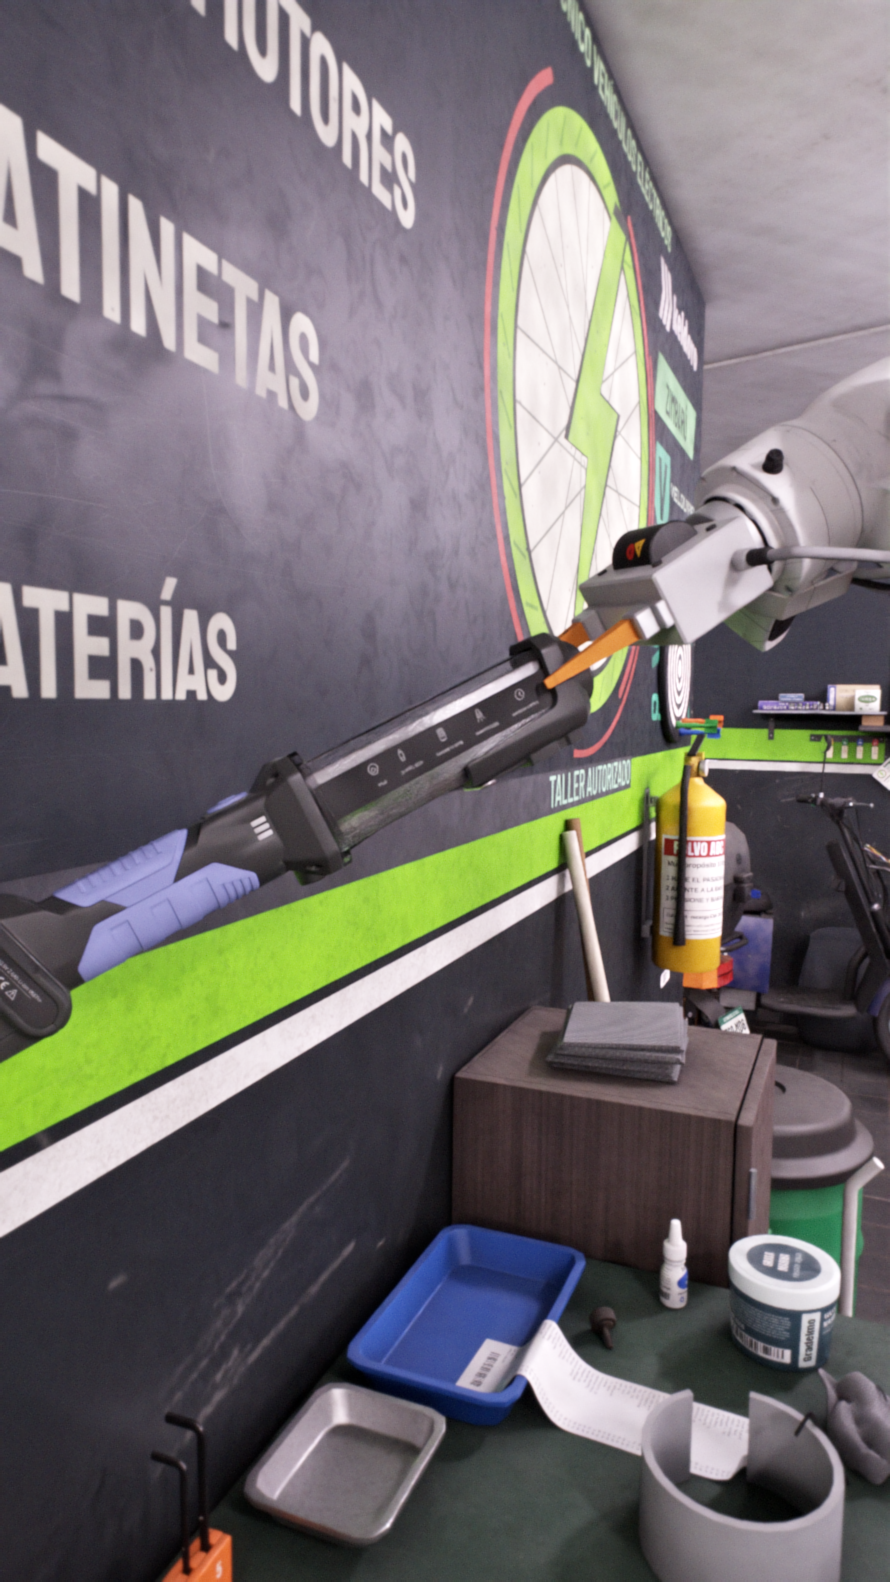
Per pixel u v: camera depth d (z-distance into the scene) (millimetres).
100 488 575
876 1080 3893
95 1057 591
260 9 698
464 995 1147
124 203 583
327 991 848
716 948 2001
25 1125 543
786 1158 1804
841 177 1862
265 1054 763
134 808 614
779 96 1617
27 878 536
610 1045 1112
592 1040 1121
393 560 929
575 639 587
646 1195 1041
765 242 2127
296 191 750
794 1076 2052
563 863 1505
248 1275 755
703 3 1405
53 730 550
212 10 649
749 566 529
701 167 1834
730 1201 1009
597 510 1593
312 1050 829
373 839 914
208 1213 704
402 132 907
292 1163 807
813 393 3149
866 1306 2424
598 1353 890
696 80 1579
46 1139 558
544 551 1348
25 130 514
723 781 4572
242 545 707
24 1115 542
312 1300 848
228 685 697
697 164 1824
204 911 476
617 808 1819
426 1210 1071
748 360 2823
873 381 579
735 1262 900
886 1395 805
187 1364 689
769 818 4509
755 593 545
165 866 463
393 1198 991
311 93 761
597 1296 976
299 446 770
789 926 4512
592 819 1654
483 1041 1213
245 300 695
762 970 3921
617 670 1768
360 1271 930
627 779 1882
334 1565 669
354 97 824
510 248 1175
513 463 1218
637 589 544
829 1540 638
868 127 1701
